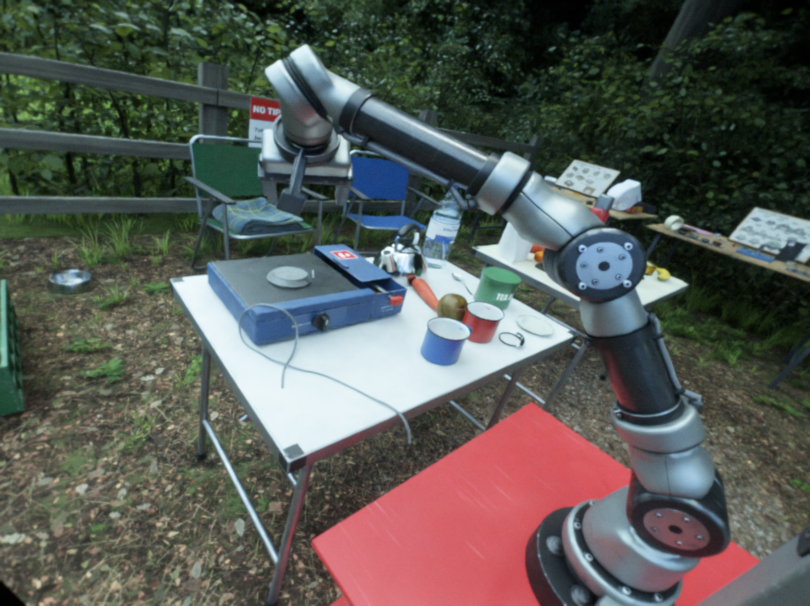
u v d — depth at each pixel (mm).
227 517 1045
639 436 372
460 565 496
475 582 481
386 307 891
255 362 688
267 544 840
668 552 397
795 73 3128
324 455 570
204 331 736
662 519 383
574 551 453
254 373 662
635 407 376
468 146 341
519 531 556
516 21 7188
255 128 2244
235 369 661
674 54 4000
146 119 2910
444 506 568
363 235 3211
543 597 467
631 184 2891
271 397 621
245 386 631
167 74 2094
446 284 1173
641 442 373
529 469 663
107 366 1425
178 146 2058
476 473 634
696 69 3996
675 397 377
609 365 376
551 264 360
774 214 2652
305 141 395
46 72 1613
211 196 1807
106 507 1003
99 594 837
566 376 1410
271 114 2256
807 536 167
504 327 1001
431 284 1151
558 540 498
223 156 1982
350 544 492
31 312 1617
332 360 738
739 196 3383
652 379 362
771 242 2600
